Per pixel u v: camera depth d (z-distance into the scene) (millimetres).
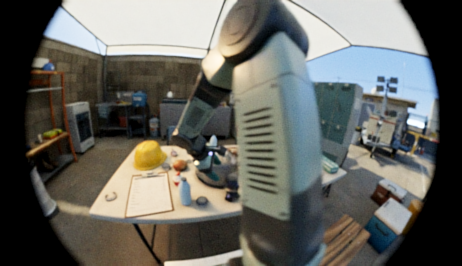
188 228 1002
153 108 3267
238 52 121
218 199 600
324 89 2389
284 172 88
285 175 87
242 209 122
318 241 82
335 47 2316
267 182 99
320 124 2514
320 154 113
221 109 3096
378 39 1238
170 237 870
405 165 2113
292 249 74
